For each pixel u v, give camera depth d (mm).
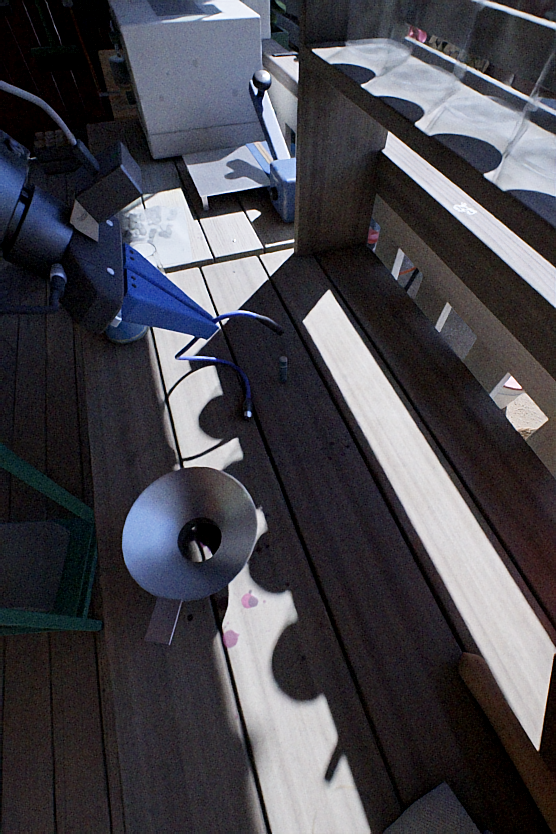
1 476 1223
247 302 595
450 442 461
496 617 355
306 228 623
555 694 321
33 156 2476
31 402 1389
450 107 315
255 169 775
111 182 239
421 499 420
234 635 343
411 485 429
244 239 692
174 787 285
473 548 391
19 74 2143
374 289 619
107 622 347
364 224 656
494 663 334
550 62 302
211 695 318
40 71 2119
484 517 416
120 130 963
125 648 336
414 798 284
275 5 1189
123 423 468
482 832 274
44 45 2086
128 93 857
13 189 226
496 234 468
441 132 284
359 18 419
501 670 331
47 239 252
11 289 1742
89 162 233
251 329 562
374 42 429
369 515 409
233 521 362
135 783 286
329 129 507
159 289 331
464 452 454
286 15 2934
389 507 420
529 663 334
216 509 375
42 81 2202
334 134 515
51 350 1534
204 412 479
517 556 387
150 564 329
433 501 419
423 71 370
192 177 751
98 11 1632
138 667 328
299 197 574
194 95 778
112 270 276
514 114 310
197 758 295
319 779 289
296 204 592
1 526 886
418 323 576
